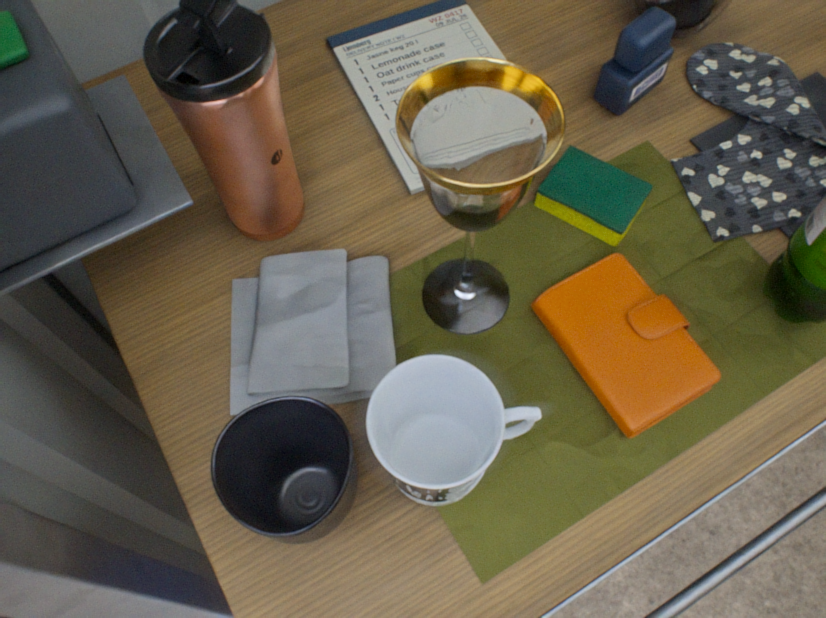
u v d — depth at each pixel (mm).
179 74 444
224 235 592
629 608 1264
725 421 502
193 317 556
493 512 477
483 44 679
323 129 644
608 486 483
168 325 553
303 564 466
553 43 687
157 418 517
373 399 423
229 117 444
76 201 422
